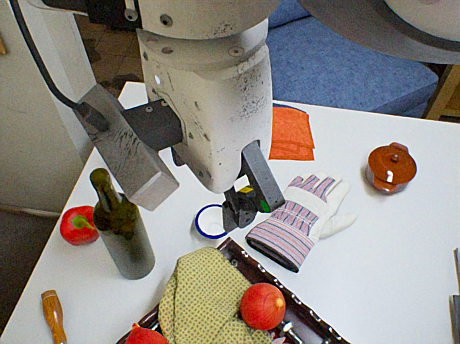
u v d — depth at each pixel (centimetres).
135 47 248.2
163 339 61.9
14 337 75.0
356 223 88.7
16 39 103.2
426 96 167.4
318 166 97.8
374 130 104.5
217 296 68.6
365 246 85.4
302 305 67.5
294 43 164.6
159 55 21.6
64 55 121.9
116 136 25.2
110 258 84.1
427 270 82.3
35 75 112.2
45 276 81.9
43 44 110.8
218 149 24.3
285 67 158.0
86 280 81.3
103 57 242.8
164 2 18.0
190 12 18.2
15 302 156.9
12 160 148.7
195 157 27.2
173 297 67.6
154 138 25.7
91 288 80.4
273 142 98.8
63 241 86.4
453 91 189.9
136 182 23.5
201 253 72.5
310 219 85.4
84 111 24.4
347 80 154.3
